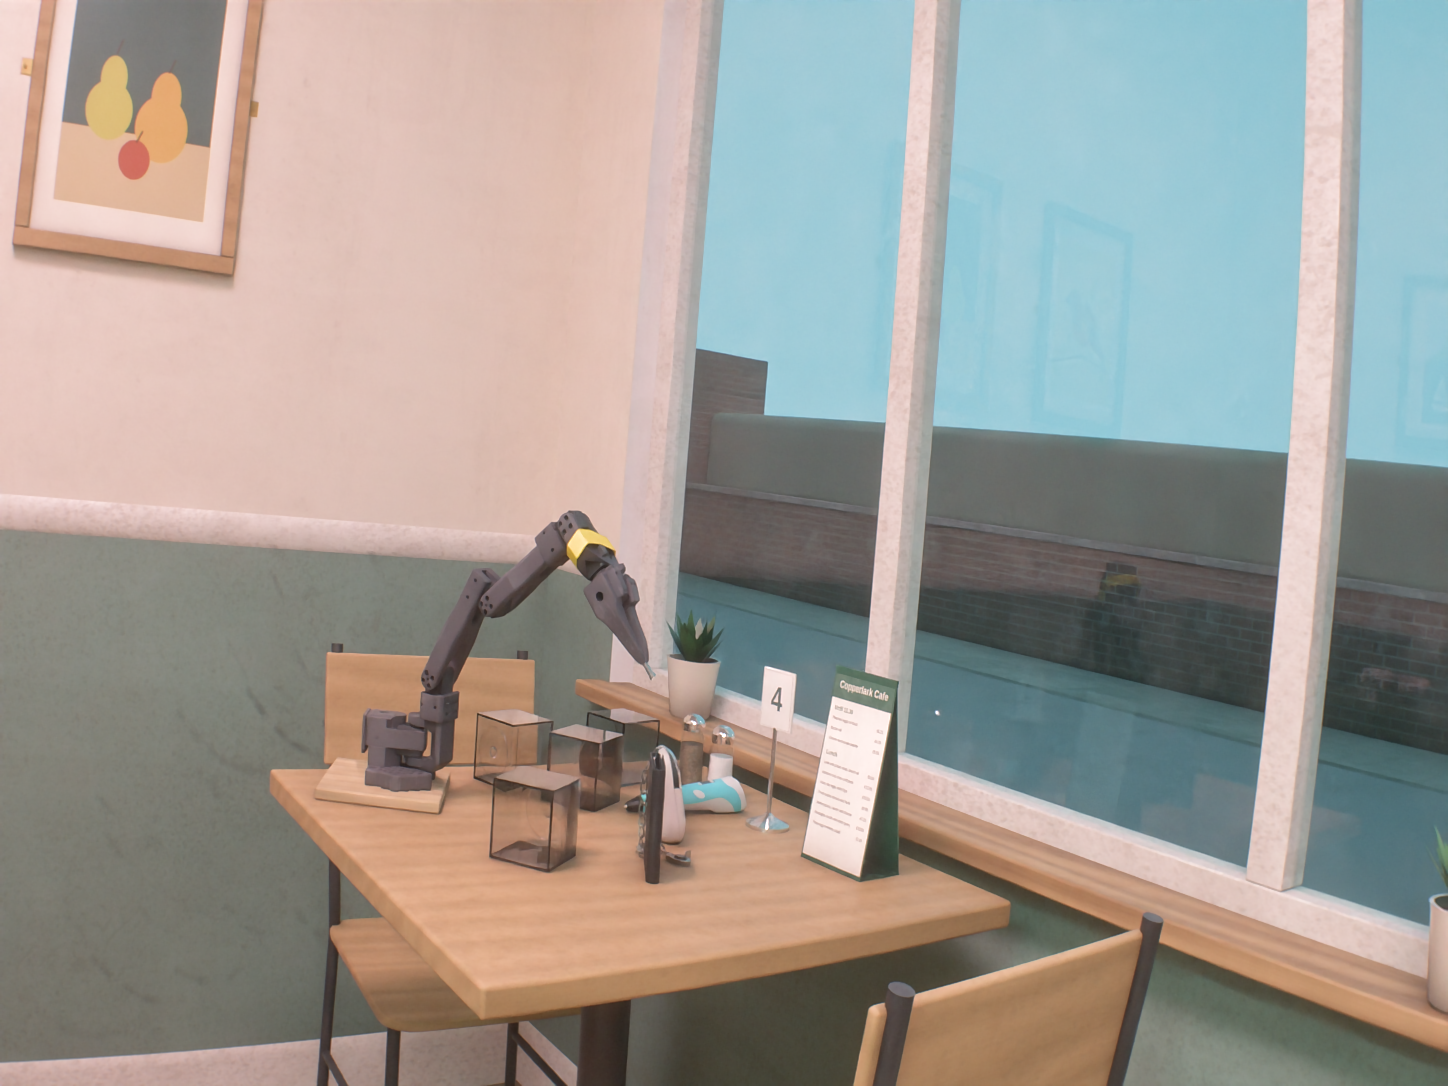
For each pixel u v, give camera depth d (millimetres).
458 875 1329
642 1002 2262
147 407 2102
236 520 2213
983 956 1603
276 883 2307
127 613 2106
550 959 1139
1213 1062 1308
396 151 2345
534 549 1529
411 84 2350
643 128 2390
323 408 2303
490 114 2456
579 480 2527
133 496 2098
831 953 1298
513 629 2580
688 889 1390
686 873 1445
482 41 2430
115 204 2026
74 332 2011
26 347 1962
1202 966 1331
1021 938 1553
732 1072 2032
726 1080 2044
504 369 2523
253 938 2285
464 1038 2567
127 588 2103
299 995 2347
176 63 2065
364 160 2308
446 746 1595
